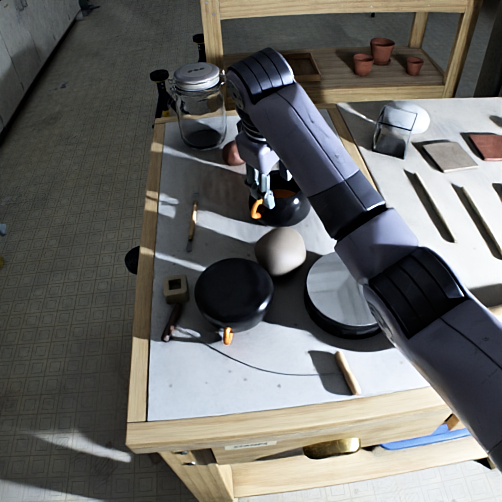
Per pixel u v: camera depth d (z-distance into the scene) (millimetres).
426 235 746
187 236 765
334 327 602
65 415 1359
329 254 674
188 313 655
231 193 838
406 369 577
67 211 2050
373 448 1068
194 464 686
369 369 580
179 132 996
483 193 819
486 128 981
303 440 614
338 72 2415
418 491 1165
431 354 344
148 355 609
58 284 1742
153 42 3491
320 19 3734
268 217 745
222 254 733
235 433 529
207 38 1987
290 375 580
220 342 619
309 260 717
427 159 897
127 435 529
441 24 3663
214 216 797
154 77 2333
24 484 1204
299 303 660
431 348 348
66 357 1509
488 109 1043
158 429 534
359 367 583
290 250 656
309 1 1896
